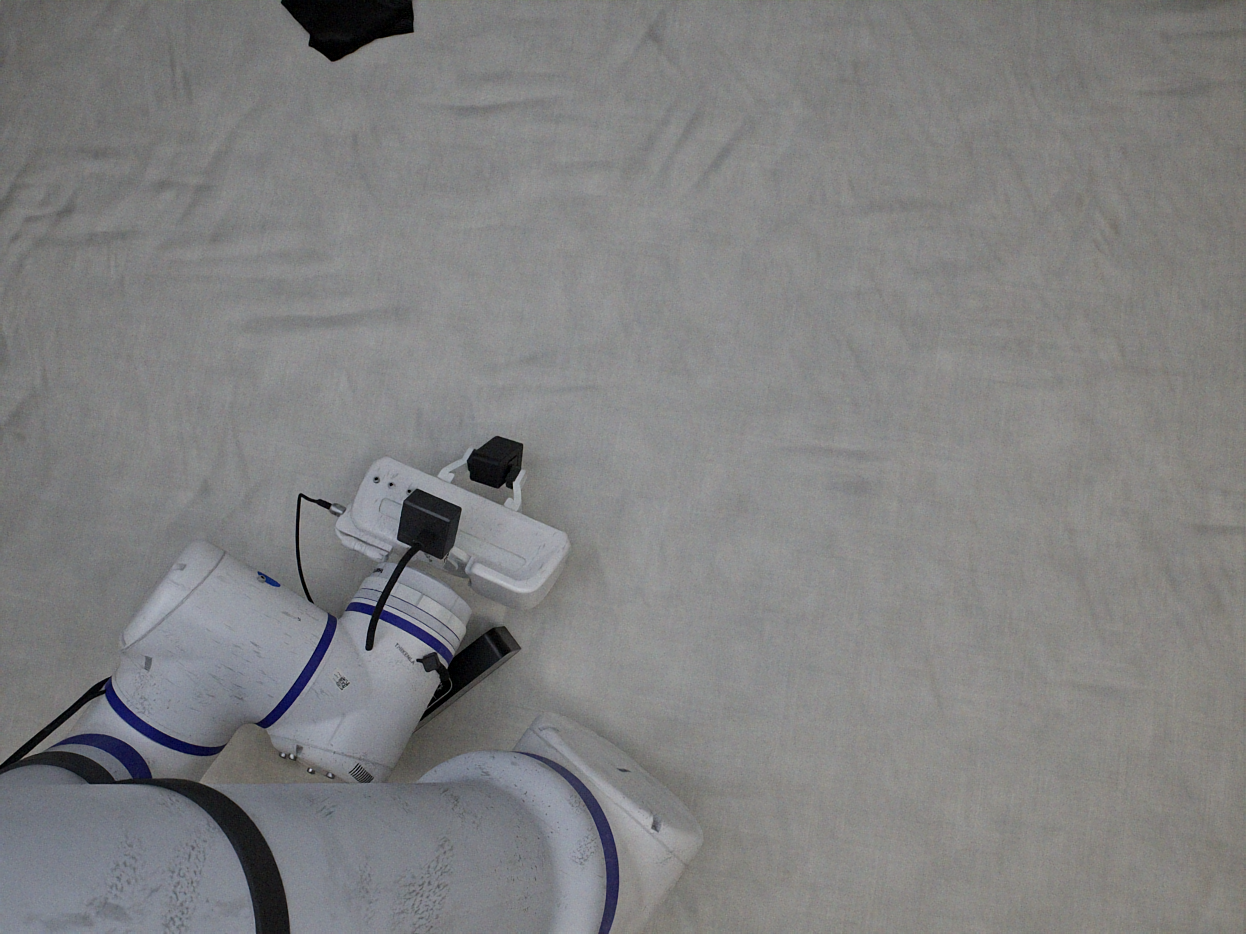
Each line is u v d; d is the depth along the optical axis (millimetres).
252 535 936
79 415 967
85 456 960
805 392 923
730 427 922
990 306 925
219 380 964
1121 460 894
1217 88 946
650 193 966
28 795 254
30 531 951
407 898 367
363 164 991
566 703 891
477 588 794
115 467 956
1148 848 838
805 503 906
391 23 1004
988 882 842
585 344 945
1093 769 852
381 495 798
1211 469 887
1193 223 925
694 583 901
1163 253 923
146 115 1017
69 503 953
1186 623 867
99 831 254
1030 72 961
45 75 1033
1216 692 855
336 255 977
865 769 864
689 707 883
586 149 978
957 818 853
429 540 691
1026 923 835
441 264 968
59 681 925
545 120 986
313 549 929
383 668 696
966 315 925
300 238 983
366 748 675
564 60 996
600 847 540
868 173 955
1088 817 846
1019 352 916
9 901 214
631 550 910
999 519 892
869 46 976
